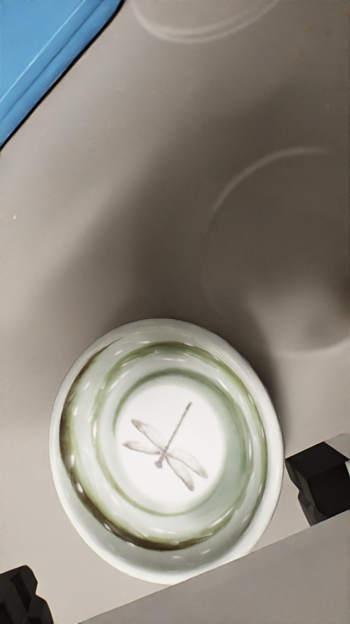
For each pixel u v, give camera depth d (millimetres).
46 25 251
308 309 178
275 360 182
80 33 222
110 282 218
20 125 254
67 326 226
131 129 222
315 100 186
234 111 200
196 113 208
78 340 222
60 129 241
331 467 90
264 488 158
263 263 188
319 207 181
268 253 187
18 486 228
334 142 181
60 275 231
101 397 200
